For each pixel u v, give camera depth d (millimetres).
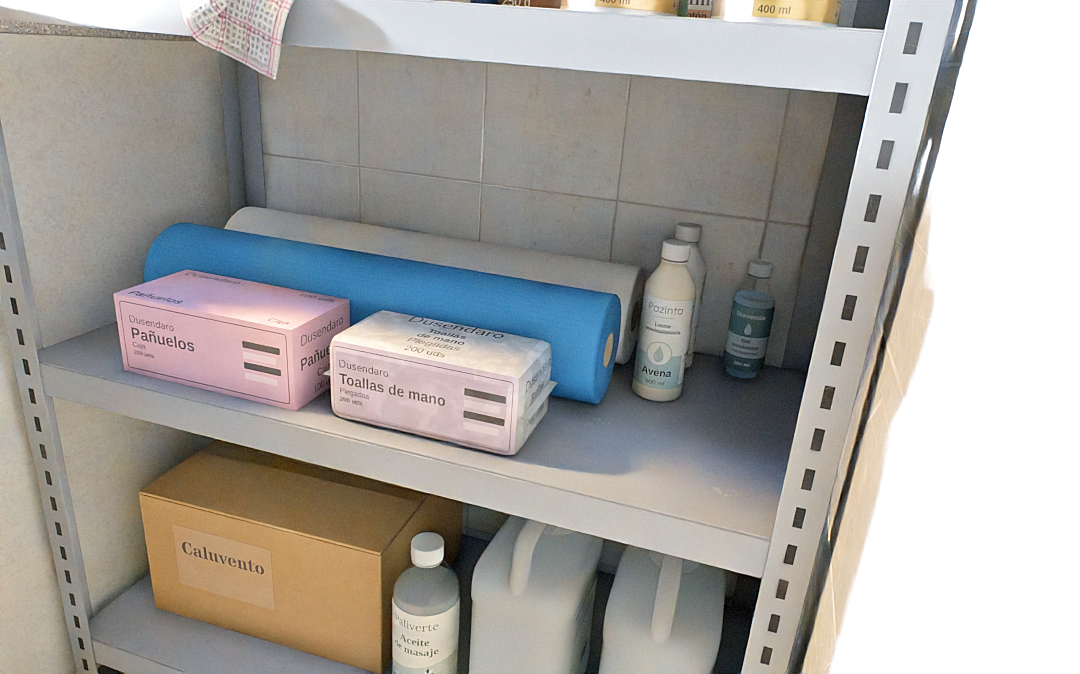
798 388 947
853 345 562
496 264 961
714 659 792
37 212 887
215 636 1024
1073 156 269
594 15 545
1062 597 216
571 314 806
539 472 715
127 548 1120
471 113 1046
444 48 587
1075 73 282
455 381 717
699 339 1051
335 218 1171
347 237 1021
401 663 895
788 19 538
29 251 886
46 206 897
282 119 1142
